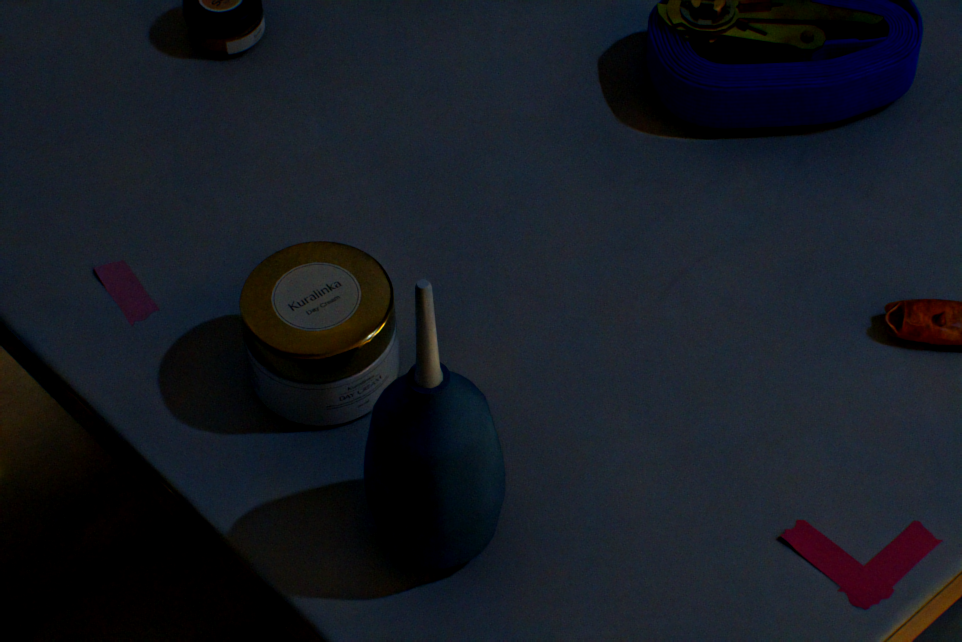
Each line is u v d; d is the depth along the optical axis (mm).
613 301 950
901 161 1000
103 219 988
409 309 950
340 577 861
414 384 795
